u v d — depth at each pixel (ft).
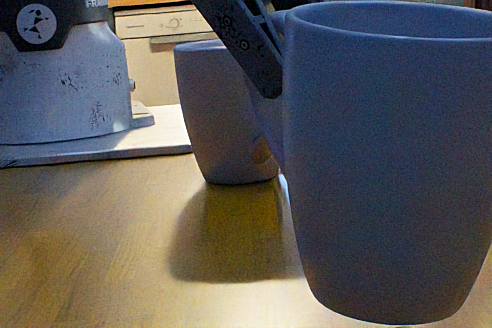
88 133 3.387
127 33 15.853
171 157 3.095
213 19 1.356
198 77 2.568
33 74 3.361
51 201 2.632
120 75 3.486
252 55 1.344
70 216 2.451
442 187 1.152
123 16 15.818
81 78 3.394
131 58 15.932
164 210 2.430
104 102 3.438
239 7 1.324
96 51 3.429
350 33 1.122
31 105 3.367
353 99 1.135
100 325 1.677
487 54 1.118
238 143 2.590
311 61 1.163
